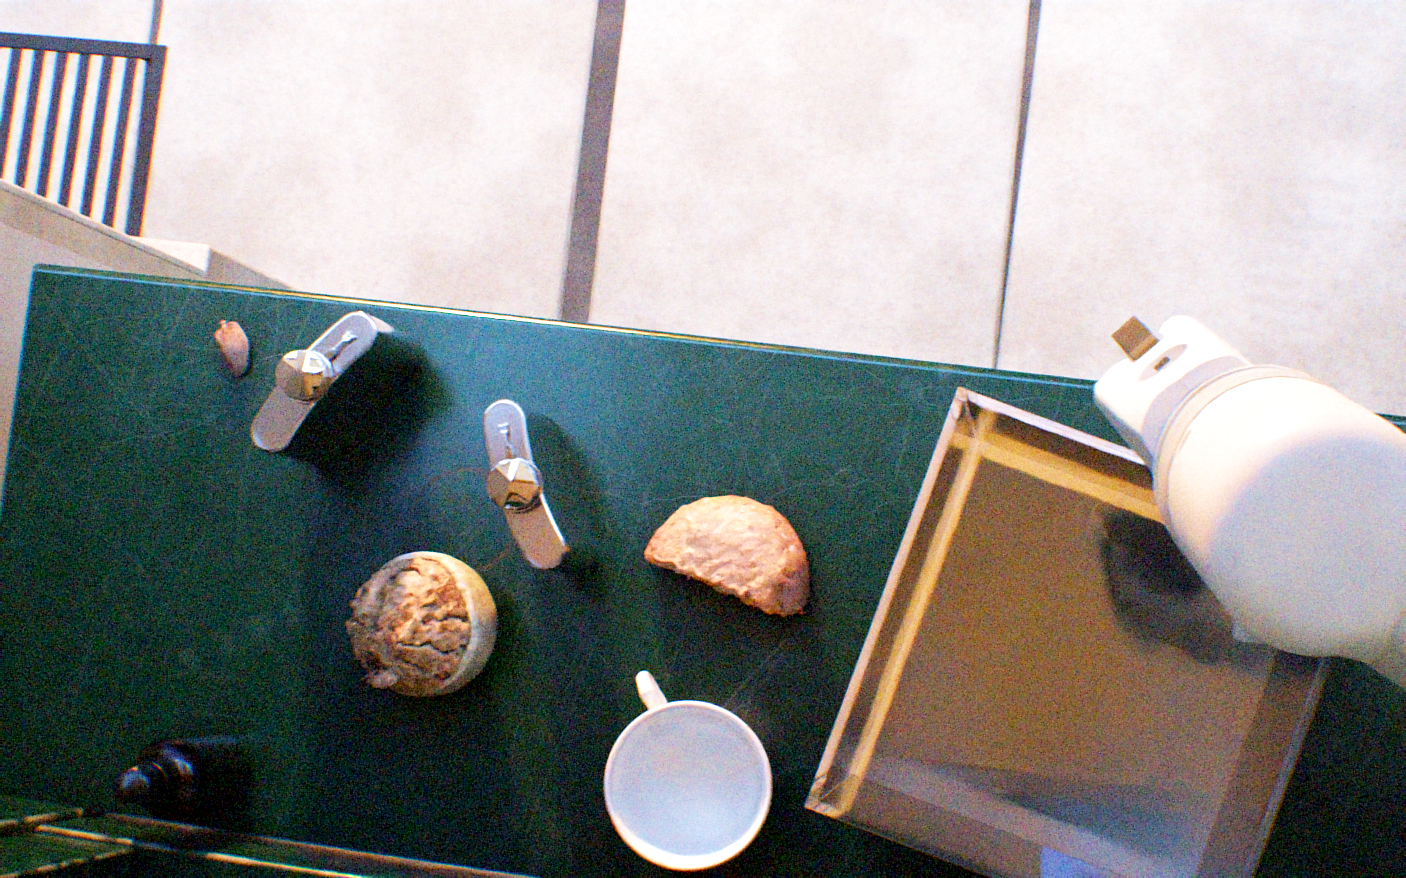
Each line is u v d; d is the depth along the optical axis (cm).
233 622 153.8
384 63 262.1
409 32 262.0
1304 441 77.8
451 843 151.2
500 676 151.6
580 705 150.9
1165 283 251.1
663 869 149.7
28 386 156.4
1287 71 251.0
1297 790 145.7
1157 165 252.0
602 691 150.8
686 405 151.4
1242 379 88.5
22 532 155.8
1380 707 145.4
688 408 151.4
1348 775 145.4
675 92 258.1
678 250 257.0
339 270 261.1
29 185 265.7
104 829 148.3
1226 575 78.6
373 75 262.1
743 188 256.6
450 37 261.4
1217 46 252.1
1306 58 250.9
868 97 255.8
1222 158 251.2
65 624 155.0
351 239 261.2
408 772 151.9
